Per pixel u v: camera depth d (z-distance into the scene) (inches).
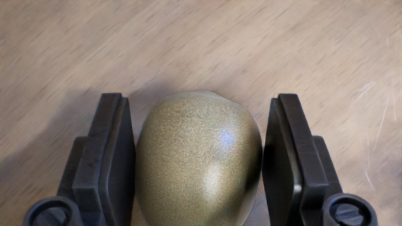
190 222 4.14
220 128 4.07
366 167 6.03
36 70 5.64
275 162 4.24
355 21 5.88
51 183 5.77
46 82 5.66
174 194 4.05
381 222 6.10
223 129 4.09
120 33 5.69
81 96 5.71
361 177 6.04
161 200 4.14
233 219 4.33
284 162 3.80
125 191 4.13
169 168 4.03
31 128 5.69
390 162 6.05
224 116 4.15
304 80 5.90
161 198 4.13
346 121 5.97
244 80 5.84
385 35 5.92
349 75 5.93
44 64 5.64
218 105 4.20
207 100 4.19
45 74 5.66
